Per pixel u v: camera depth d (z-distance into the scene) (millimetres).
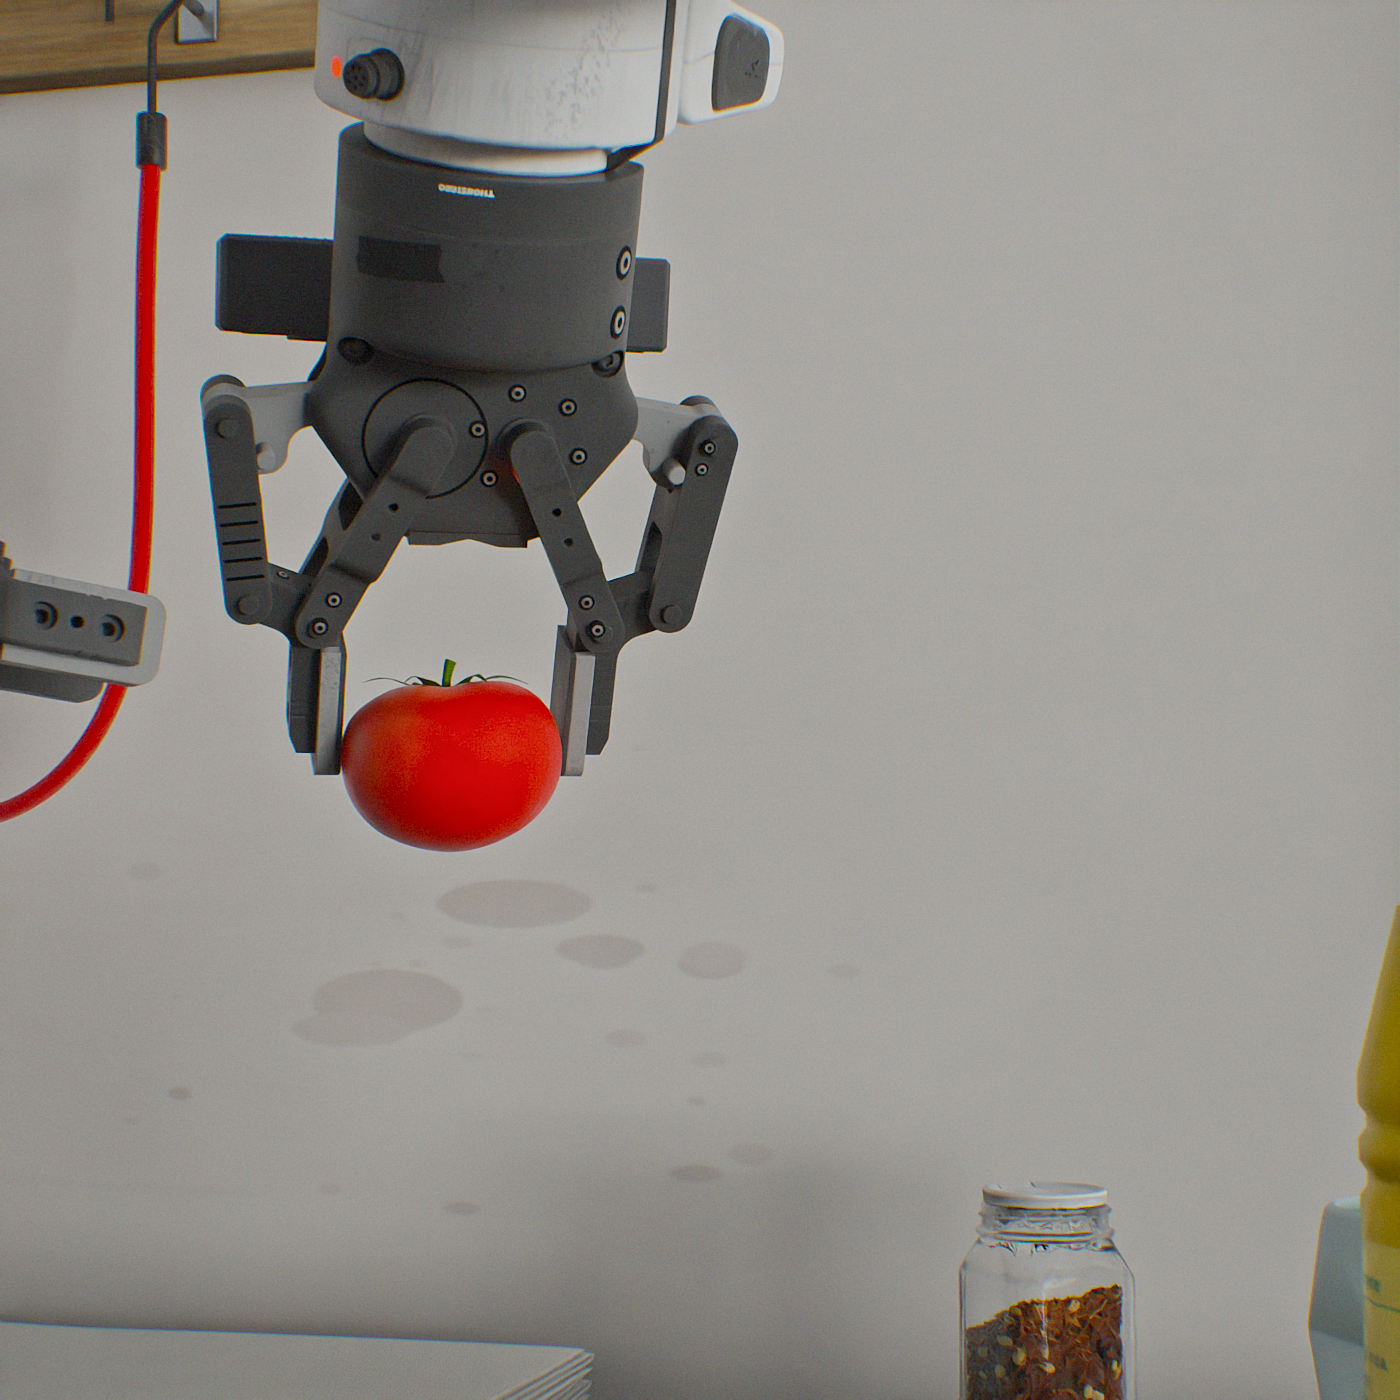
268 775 993
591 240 564
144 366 951
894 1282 914
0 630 541
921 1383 908
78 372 1031
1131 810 910
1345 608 898
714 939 943
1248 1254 885
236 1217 978
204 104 1029
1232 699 905
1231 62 927
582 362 579
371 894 977
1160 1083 898
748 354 962
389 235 559
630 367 973
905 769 931
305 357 1007
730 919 942
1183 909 902
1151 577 916
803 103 966
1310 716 898
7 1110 1006
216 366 1016
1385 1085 469
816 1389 917
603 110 543
